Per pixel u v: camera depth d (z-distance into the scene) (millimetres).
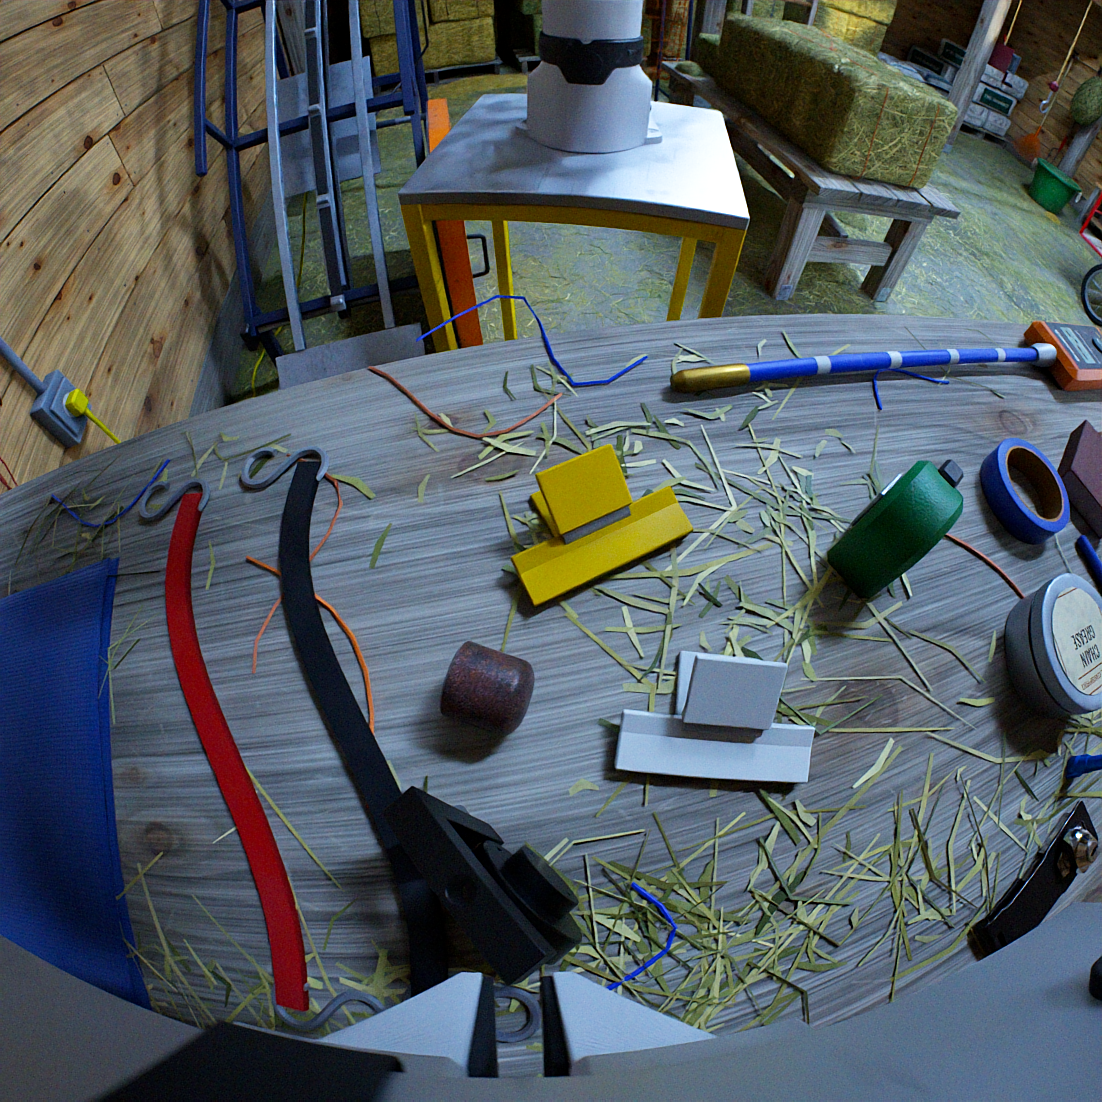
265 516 298
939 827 220
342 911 206
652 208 450
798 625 270
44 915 170
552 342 358
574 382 340
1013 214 2403
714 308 555
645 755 234
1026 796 221
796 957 197
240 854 214
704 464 315
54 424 640
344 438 323
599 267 1698
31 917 167
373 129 1133
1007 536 297
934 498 226
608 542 280
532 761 243
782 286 1593
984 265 1957
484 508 301
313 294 1662
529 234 1794
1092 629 226
